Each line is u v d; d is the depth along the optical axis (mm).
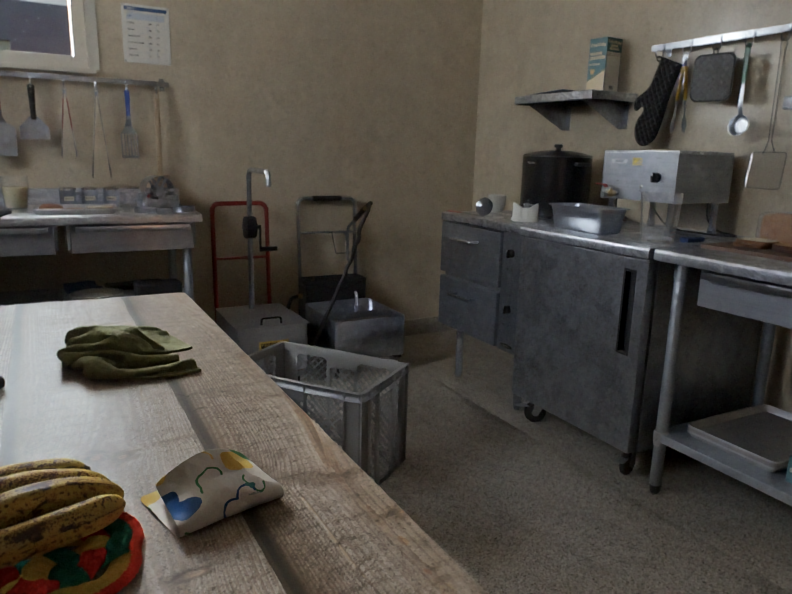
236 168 3563
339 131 3800
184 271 3026
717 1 2681
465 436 2798
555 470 2516
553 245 2628
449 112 4122
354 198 3934
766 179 2457
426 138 4082
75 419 960
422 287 4300
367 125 3876
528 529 2114
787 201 2494
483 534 2079
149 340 1238
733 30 2630
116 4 3130
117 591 591
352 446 2224
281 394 1080
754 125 2585
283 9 3505
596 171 3348
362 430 2213
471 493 2328
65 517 620
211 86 3413
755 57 2559
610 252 2378
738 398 2630
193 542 669
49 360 1217
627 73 3121
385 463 2428
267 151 3624
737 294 1966
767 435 2259
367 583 613
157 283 2998
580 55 3380
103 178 3261
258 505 742
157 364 1184
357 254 4023
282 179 3698
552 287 2654
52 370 1164
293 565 637
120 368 1161
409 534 694
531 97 3298
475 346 4115
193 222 2985
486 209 3129
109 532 680
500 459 2595
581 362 2541
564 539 2064
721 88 2580
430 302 4355
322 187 3822
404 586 610
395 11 3810
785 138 2481
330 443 904
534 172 3130
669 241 2389
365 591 602
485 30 4074
